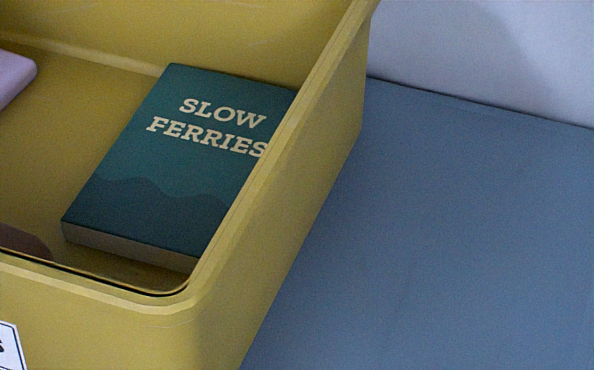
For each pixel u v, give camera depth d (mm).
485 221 690
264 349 625
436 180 715
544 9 708
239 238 524
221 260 512
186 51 763
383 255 672
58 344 551
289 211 621
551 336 630
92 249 670
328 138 660
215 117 723
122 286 500
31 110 756
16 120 749
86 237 664
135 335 520
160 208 668
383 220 692
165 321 496
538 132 745
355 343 628
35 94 767
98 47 789
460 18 735
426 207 699
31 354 568
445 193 707
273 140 564
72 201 698
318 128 632
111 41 781
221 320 554
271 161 554
